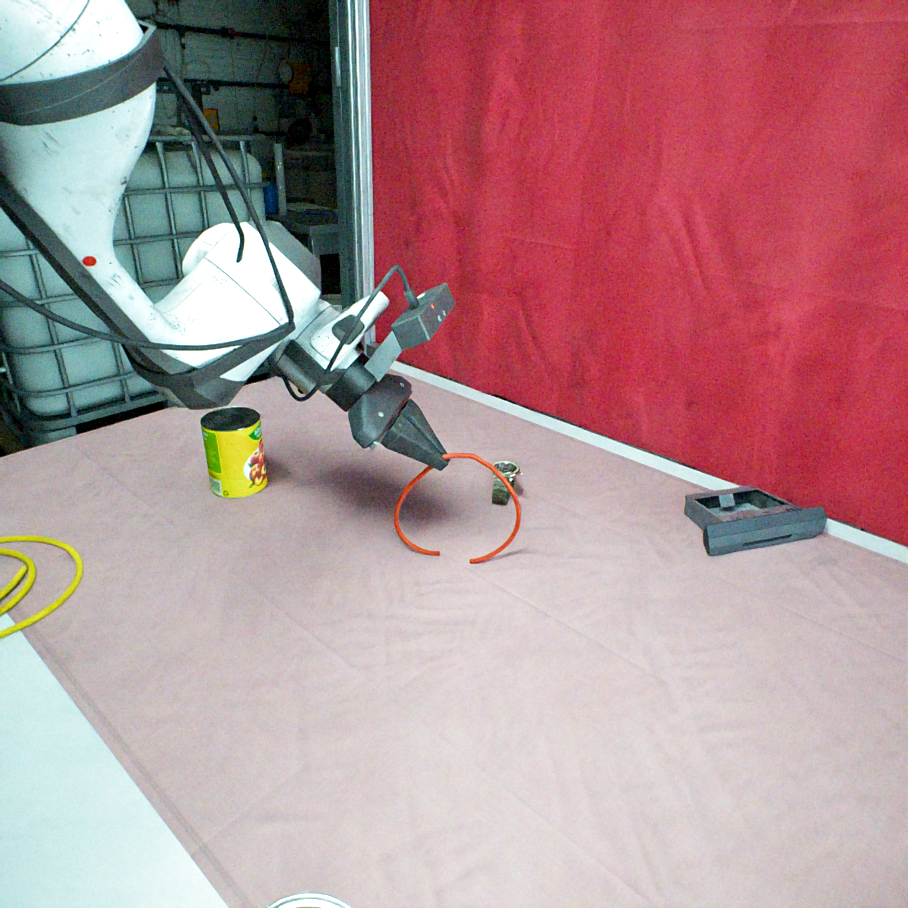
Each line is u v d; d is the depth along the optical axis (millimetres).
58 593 708
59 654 631
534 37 961
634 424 1061
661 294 960
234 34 4868
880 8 697
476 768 539
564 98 961
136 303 486
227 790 514
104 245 442
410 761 543
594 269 1020
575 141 974
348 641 661
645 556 806
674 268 936
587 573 772
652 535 847
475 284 1180
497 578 758
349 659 640
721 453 974
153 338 514
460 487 935
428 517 864
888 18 696
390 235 1288
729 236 874
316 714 581
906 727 592
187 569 751
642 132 902
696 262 914
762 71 788
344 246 1551
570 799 518
